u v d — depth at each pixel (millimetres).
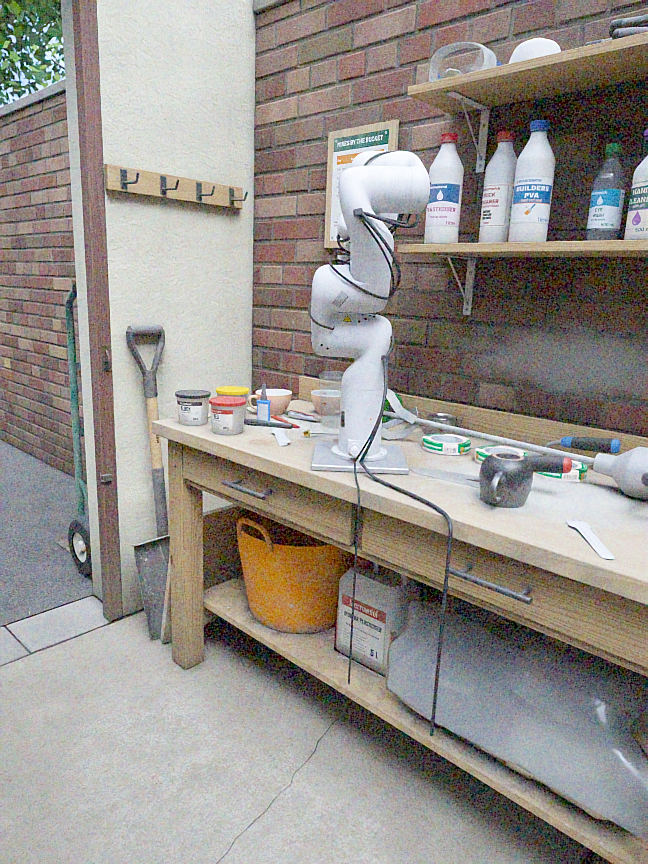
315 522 1348
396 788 1433
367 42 1750
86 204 1772
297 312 2103
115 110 1765
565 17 1382
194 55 1913
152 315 1978
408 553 1180
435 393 1768
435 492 1193
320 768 1485
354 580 1214
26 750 1503
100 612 2136
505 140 1428
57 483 3439
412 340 1794
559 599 980
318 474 1278
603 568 893
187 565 1762
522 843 1302
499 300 1589
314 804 1381
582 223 1421
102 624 2066
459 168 1459
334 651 1611
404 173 1147
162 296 1991
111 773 1443
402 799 1403
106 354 1869
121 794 1387
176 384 2096
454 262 1663
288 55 1961
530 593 1014
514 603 1037
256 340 2270
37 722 1598
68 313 2252
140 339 1962
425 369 1780
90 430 2076
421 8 1620
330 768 1486
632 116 1320
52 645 1943
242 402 1571
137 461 2041
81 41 1662
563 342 1492
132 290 1910
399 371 1844
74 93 1824
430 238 1502
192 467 1650
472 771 1238
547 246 1286
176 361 2076
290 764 1492
